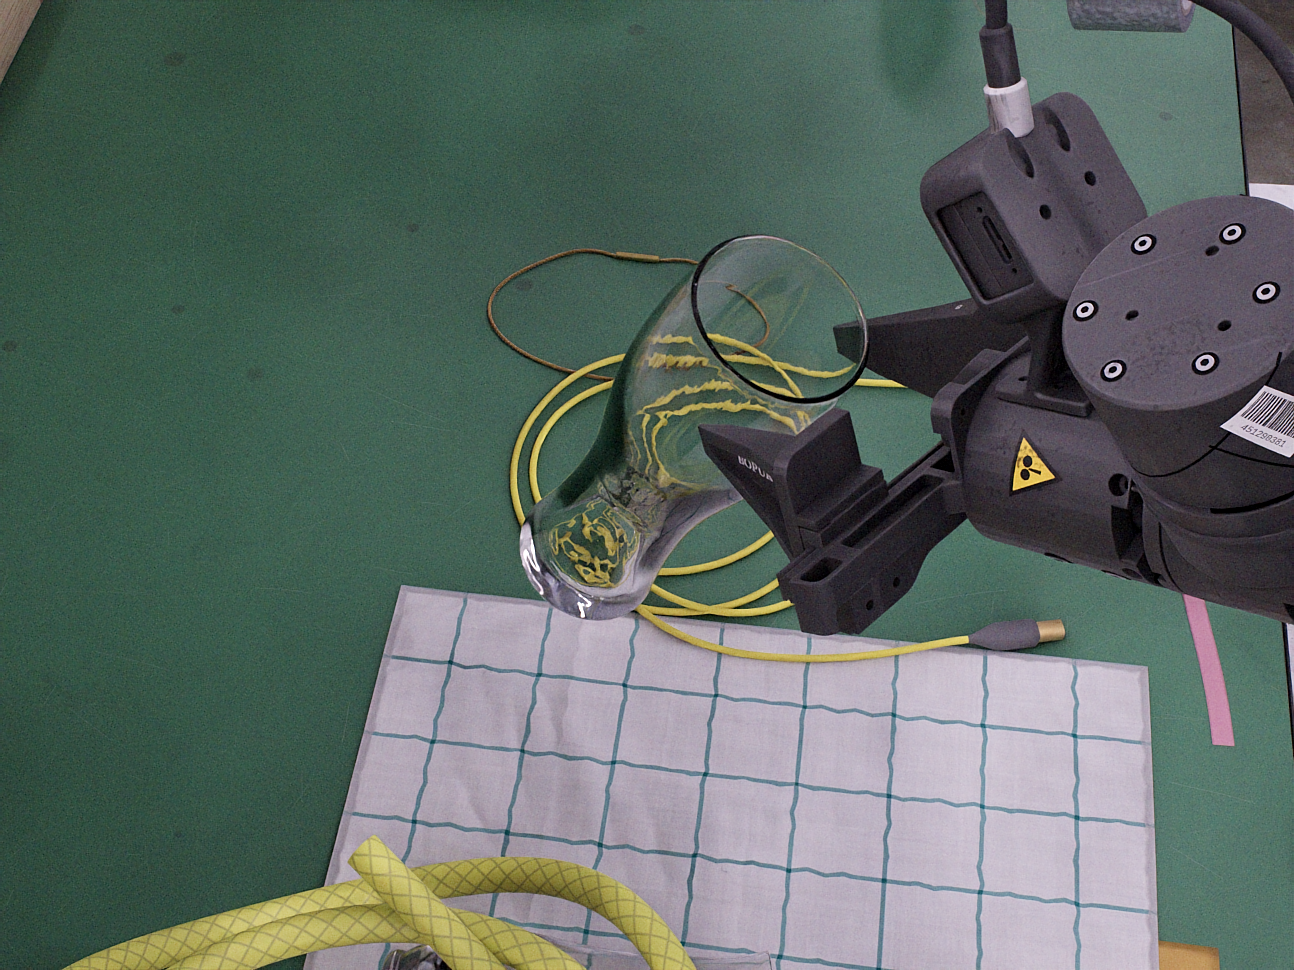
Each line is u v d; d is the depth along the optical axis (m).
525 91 1.162
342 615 0.929
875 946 0.829
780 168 1.126
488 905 0.837
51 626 0.922
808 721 0.898
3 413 1.002
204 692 0.902
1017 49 1.195
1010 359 0.548
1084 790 0.878
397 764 0.879
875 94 1.167
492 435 0.999
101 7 1.202
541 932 0.830
